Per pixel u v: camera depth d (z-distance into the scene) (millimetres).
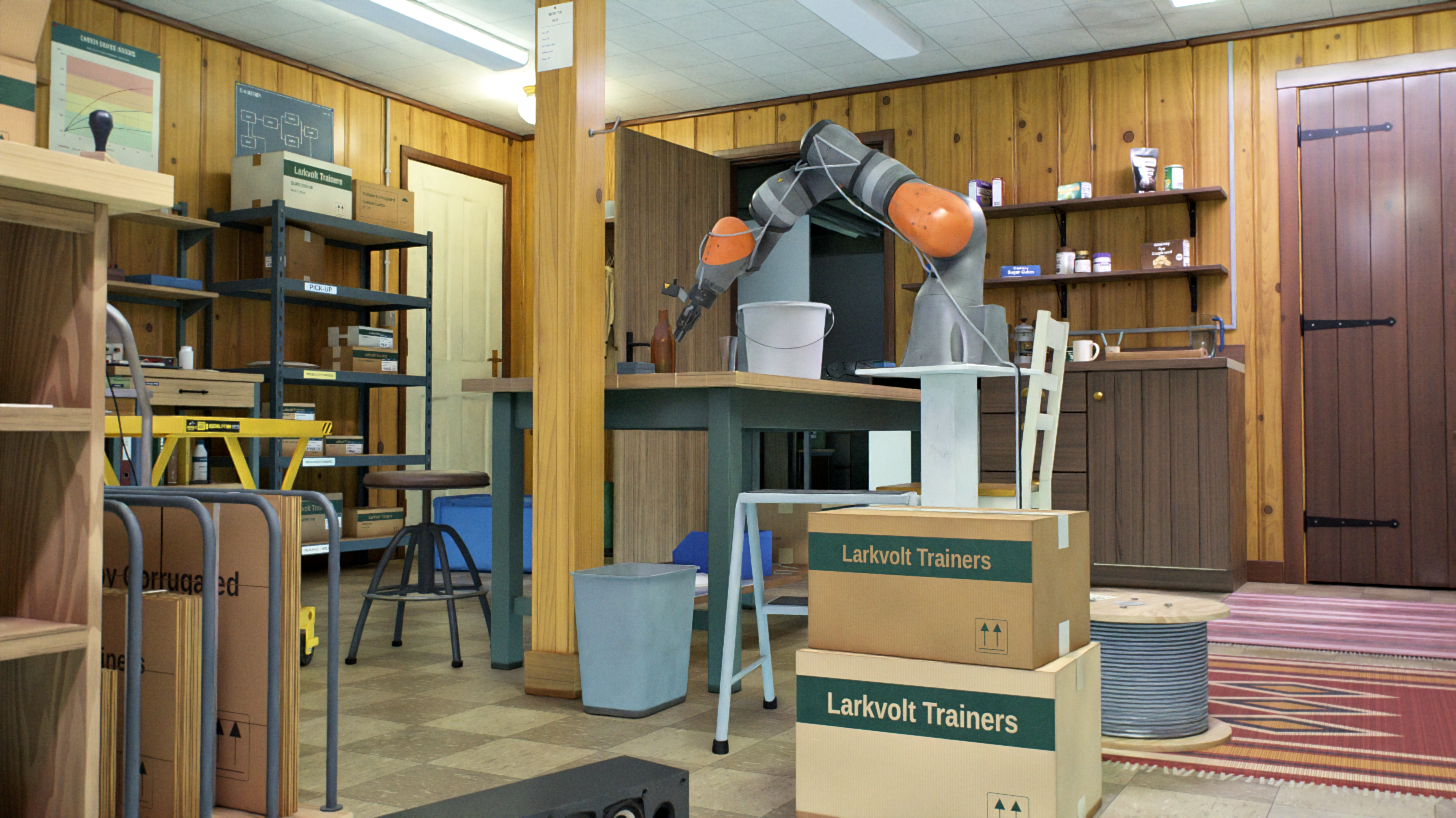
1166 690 2406
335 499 5414
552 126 2940
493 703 2815
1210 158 5376
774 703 2756
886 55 5413
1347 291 5113
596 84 2983
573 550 2877
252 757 1848
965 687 1827
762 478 8573
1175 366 4886
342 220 5379
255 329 5510
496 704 2804
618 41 5453
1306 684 3008
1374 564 5038
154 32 5094
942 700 1843
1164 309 5448
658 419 3042
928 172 5982
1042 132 5725
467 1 4957
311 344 5791
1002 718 1800
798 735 1947
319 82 5852
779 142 6367
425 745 2426
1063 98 5684
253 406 4873
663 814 1795
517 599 3225
